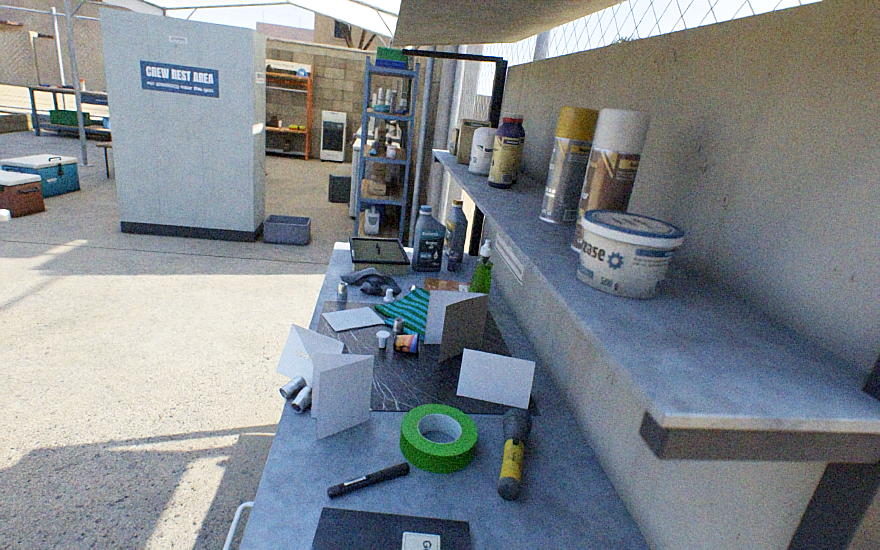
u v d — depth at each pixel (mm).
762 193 544
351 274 1500
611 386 839
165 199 4126
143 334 2656
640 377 362
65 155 7042
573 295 511
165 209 4154
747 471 535
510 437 838
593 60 1013
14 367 2249
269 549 626
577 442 906
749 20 584
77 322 2693
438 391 1007
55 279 3169
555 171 816
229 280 3488
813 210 480
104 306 2903
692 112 678
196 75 3832
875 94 428
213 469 1814
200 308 3025
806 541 421
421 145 4109
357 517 671
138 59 3750
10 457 1754
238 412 2137
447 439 871
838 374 407
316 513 687
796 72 512
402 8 931
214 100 3908
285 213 5430
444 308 1169
